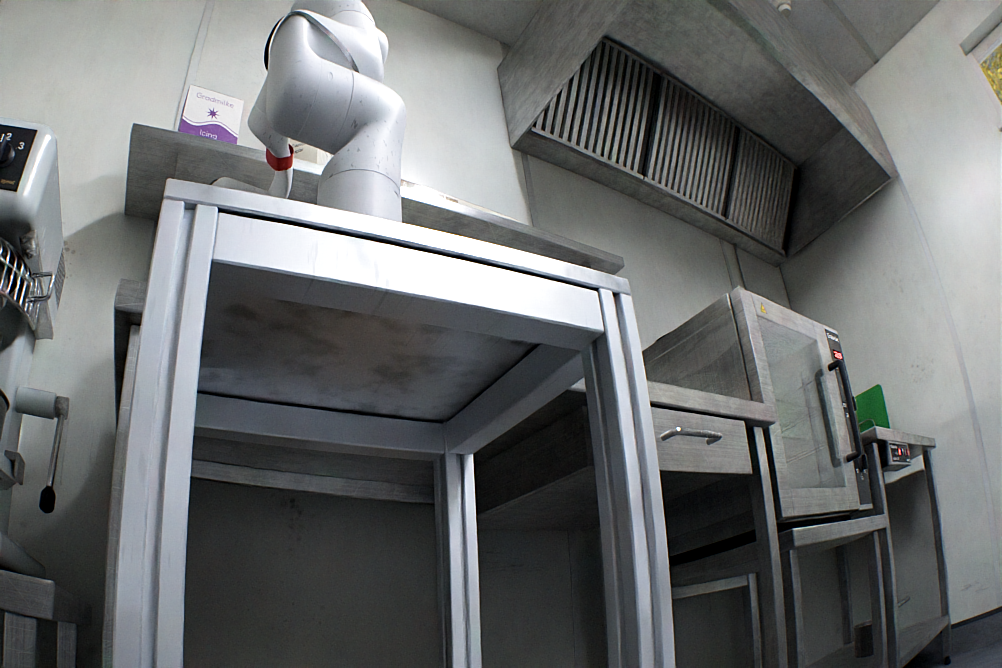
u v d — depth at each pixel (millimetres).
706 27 2057
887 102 2155
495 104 2258
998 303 1547
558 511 1269
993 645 1248
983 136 1599
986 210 1611
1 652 999
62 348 1303
